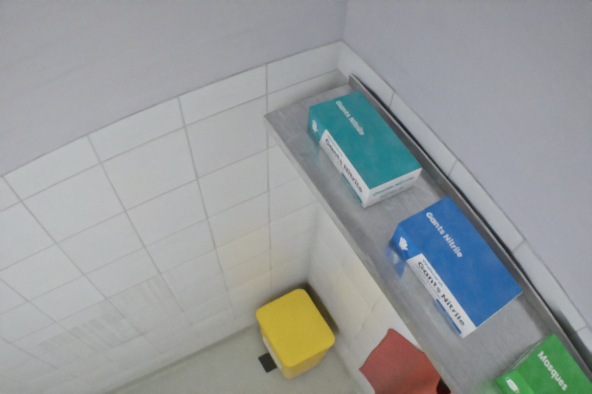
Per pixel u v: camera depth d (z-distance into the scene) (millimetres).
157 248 1273
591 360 639
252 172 1228
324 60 1015
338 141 847
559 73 523
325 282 1927
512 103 632
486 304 677
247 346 2364
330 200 849
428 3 696
